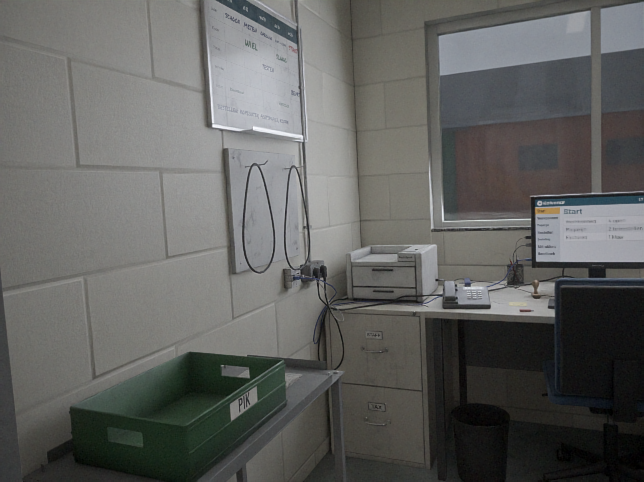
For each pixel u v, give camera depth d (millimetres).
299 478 2248
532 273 2660
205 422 1028
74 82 1209
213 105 1685
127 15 1363
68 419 1183
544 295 2308
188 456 981
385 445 2396
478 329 2721
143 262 1409
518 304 2163
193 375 1452
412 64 2793
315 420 2406
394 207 2909
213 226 1699
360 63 2905
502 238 2700
